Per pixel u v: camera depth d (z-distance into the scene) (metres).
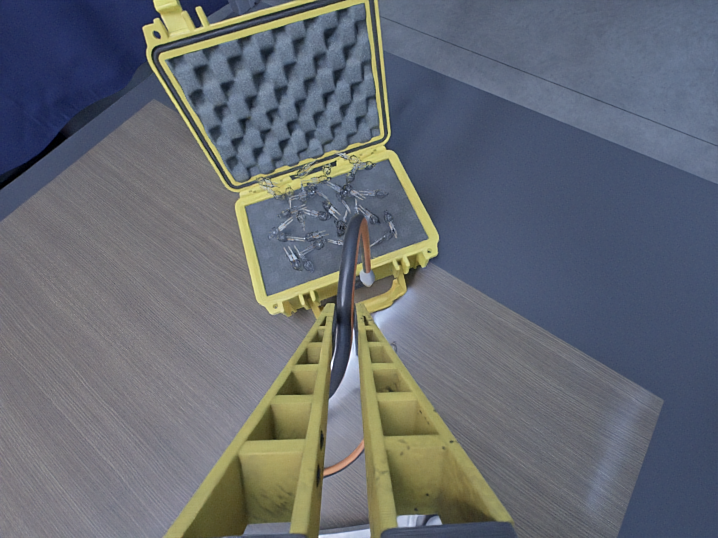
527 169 0.412
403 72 0.497
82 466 0.306
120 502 0.293
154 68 0.240
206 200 0.421
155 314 0.363
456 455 0.053
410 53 1.655
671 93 1.441
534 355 0.321
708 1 1.672
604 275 0.351
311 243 0.313
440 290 0.353
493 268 0.362
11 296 0.383
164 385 0.331
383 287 0.359
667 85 1.462
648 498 0.272
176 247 0.396
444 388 0.314
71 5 0.429
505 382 0.313
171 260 0.389
